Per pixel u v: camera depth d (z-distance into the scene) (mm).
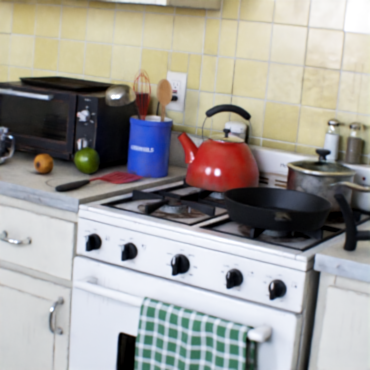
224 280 1932
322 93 2425
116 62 2772
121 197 2238
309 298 1877
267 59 2499
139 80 2737
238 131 2505
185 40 2631
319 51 2413
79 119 2479
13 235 2294
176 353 1932
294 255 1837
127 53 2745
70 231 2190
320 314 1883
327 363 1867
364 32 2340
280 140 2512
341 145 2417
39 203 2202
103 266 2088
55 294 2244
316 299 1916
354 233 1841
